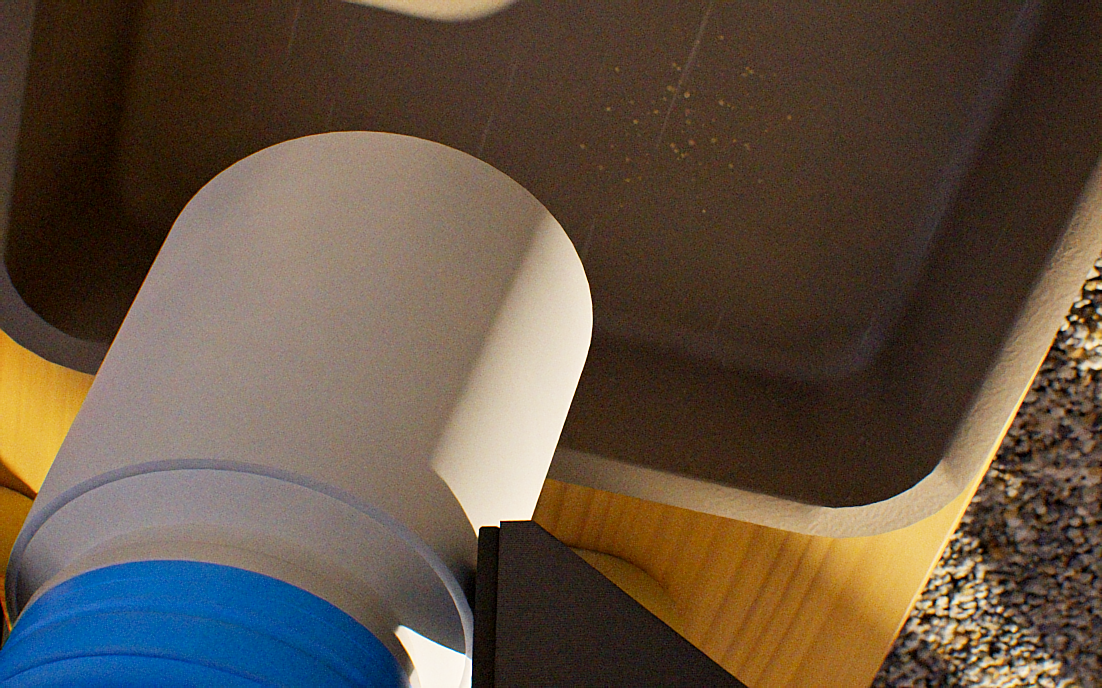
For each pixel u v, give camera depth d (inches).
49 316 11.87
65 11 10.87
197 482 5.21
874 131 12.64
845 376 13.78
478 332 6.57
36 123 11.15
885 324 13.58
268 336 5.93
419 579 5.37
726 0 12.09
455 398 6.09
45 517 5.38
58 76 11.22
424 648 5.45
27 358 14.57
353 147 7.60
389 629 5.13
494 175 7.79
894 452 12.68
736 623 15.91
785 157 12.82
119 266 12.79
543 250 7.64
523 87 12.61
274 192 7.21
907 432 12.69
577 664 4.58
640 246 13.37
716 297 13.61
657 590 15.26
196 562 4.88
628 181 13.03
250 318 6.07
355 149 7.58
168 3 12.34
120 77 12.50
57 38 10.92
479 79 12.59
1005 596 58.19
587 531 15.34
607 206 13.17
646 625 4.79
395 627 5.29
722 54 12.34
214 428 5.36
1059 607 58.18
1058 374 52.53
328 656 4.75
